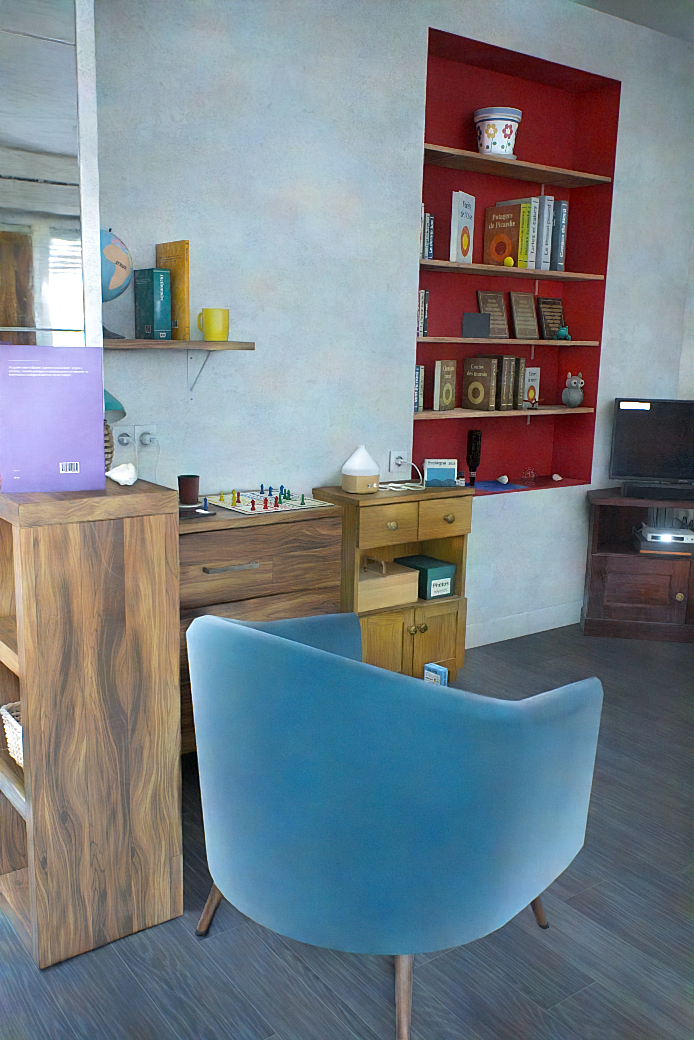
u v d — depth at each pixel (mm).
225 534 2630
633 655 3844
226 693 1630
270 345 3085
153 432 2884
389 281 3327
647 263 4147
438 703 1514
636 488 3928
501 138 3589
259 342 3059
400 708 1499
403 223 3320
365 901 1601
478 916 1662
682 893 2180
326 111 3058
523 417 4189
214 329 2786
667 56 3989
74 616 1780
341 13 3028
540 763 1675
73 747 1825
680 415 4048
